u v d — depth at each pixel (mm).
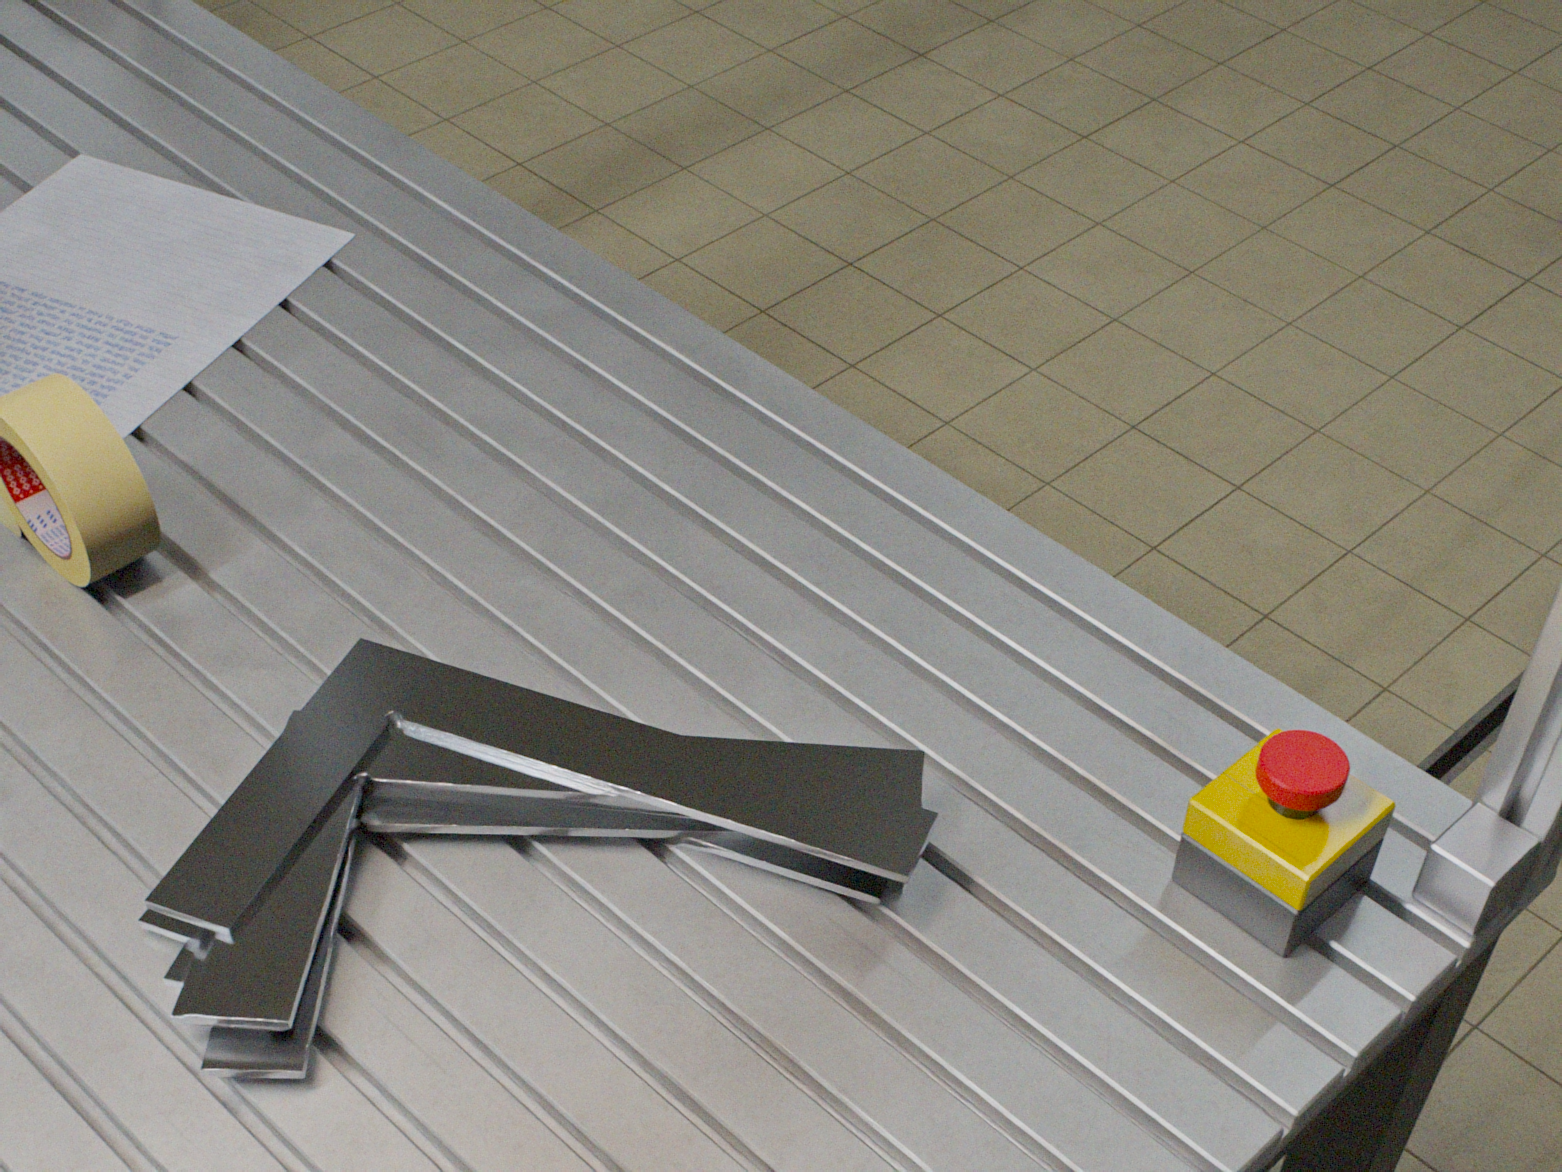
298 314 1168
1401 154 3090
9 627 995
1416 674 2331
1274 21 3352
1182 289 2825
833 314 2749
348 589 1006
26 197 1220
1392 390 2691
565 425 1107
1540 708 838
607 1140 802
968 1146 807
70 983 840
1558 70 3285
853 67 3191
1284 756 845
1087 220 2930
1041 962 870
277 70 1332
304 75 1329
